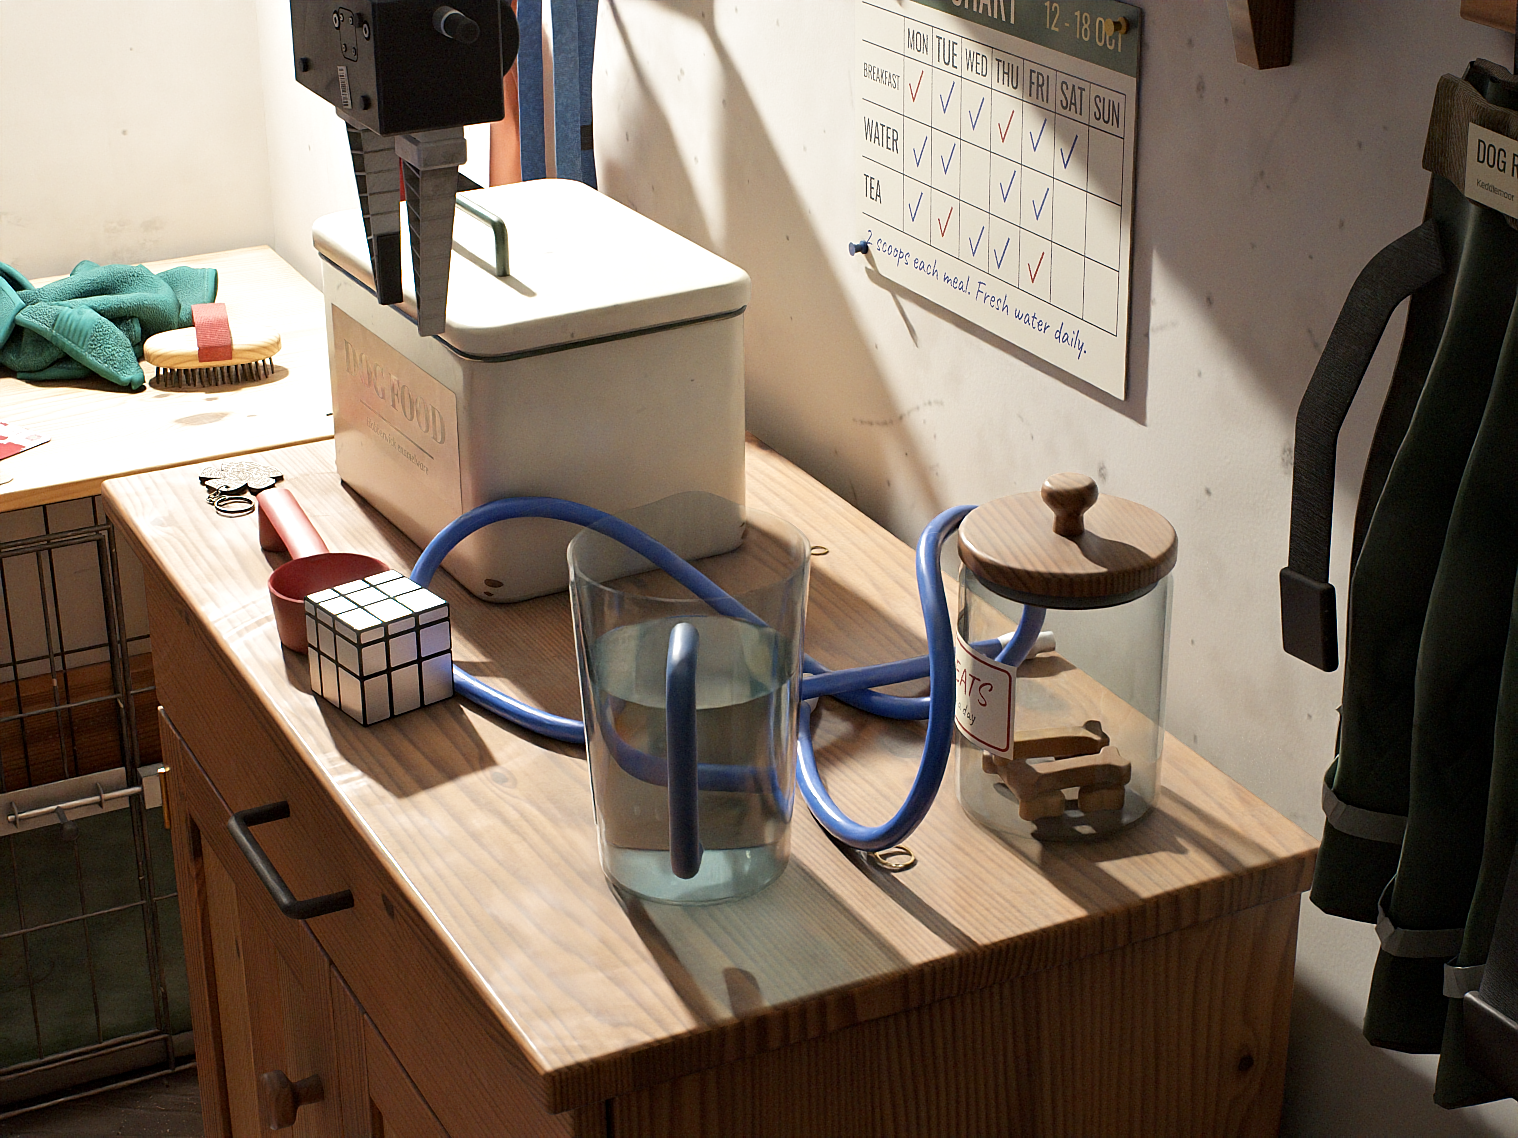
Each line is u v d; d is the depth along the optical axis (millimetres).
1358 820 1196
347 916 1461
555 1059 1152
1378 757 1180
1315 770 1352
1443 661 1108
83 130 2734
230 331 2470
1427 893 1163
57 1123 2487
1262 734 1388
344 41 1120
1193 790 1364
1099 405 1468
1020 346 1525
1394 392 1147
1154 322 1405
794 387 1805
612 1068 1157
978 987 1239
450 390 1541
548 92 2096
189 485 1742
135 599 2950
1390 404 1152
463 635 1535
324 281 1688
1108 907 1263
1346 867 1222
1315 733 1346
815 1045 1226
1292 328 1299
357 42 1106
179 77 2760
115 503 1721
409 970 1369
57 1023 2505
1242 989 1342
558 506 1538
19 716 2316
